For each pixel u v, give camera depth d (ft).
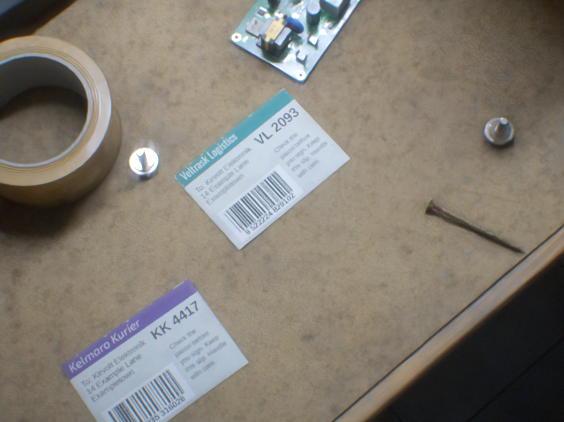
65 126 2.499
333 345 2.344
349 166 2.464
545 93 2.511
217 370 2.328
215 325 2.358
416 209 2.432
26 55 2.379
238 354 2.338
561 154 2.467
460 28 2.562
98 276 2.394
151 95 2.520
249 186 2.450
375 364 2.331
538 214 2.426
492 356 5.135
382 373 2.325
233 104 2.511
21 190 2.324
